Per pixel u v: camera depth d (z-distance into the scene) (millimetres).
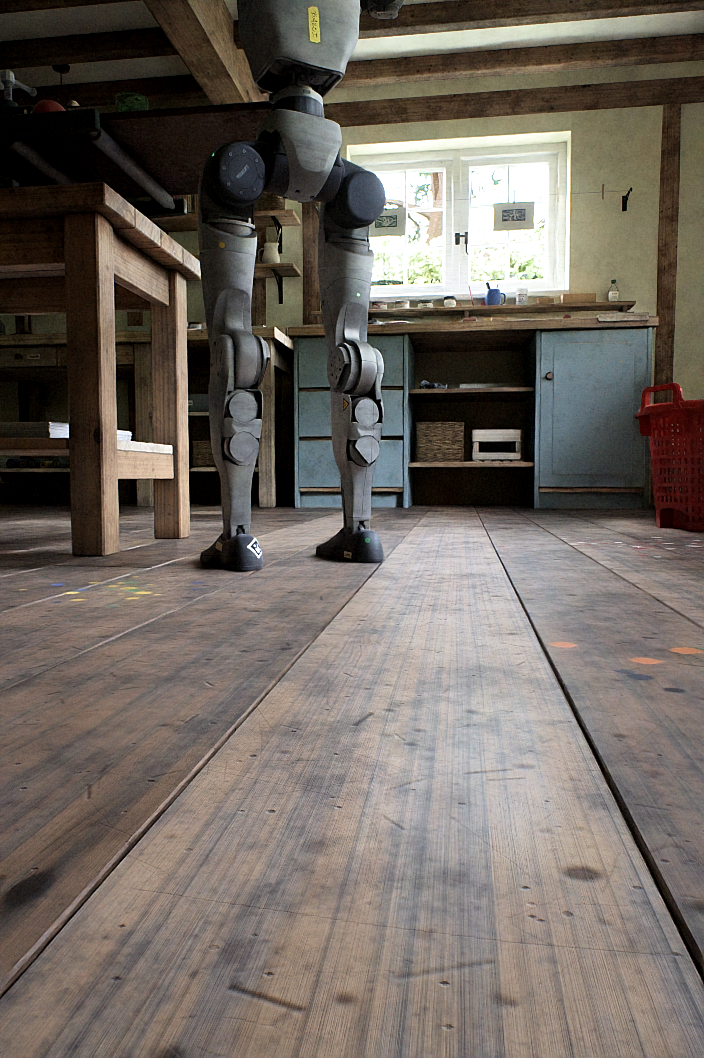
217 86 3725
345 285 1388
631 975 238
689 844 324
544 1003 226
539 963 244
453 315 4183
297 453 3762
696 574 1205
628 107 3985
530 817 349
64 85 4165
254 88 3955
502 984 234
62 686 568
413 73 3896
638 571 1244
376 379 1385
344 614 861
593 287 4069
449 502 4250
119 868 304
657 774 399
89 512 1481
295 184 1296
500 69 3843
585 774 399
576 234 4064
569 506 3624
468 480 4227
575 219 4060
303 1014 221
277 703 524
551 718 491
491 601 949
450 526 2357
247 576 1190
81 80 4128
